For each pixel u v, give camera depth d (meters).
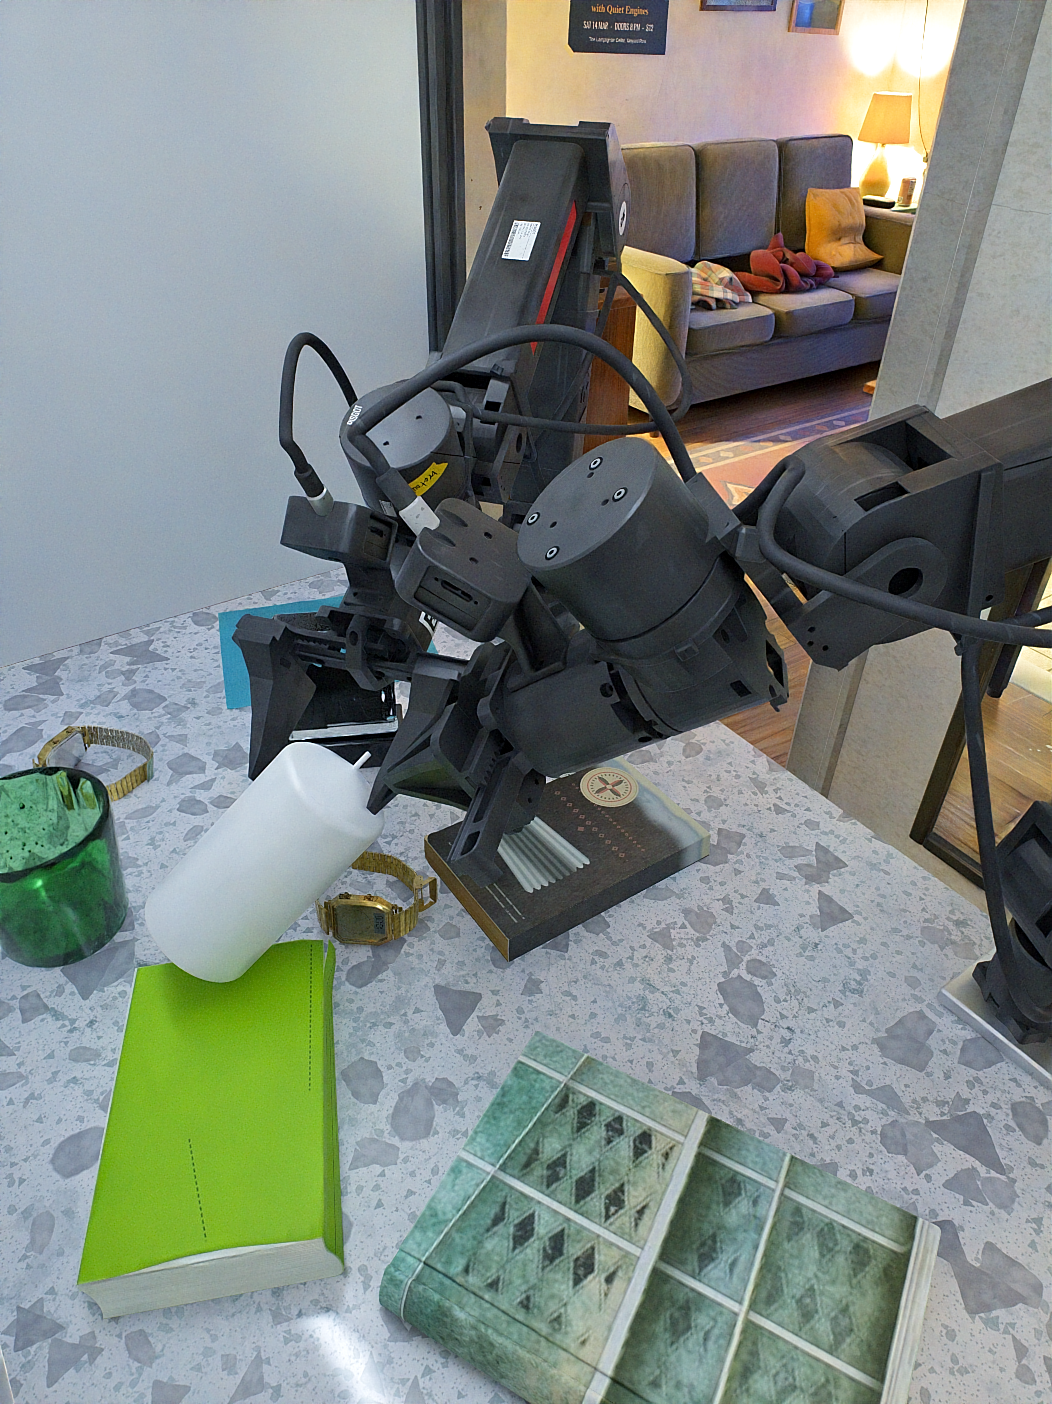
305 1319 0.449
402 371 0.966
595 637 0.356
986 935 0.644
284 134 0.791
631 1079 0.514
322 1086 0.501
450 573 0.362
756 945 0.634
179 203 0.771
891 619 0.341
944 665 1.119
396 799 0.744
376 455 0.360
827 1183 0.470
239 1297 0.456
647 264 3.156
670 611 0.332
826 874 0.687
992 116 0.856
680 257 3.679
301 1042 0.522
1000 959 0.382
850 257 3.923
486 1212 0.455
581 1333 0.414
